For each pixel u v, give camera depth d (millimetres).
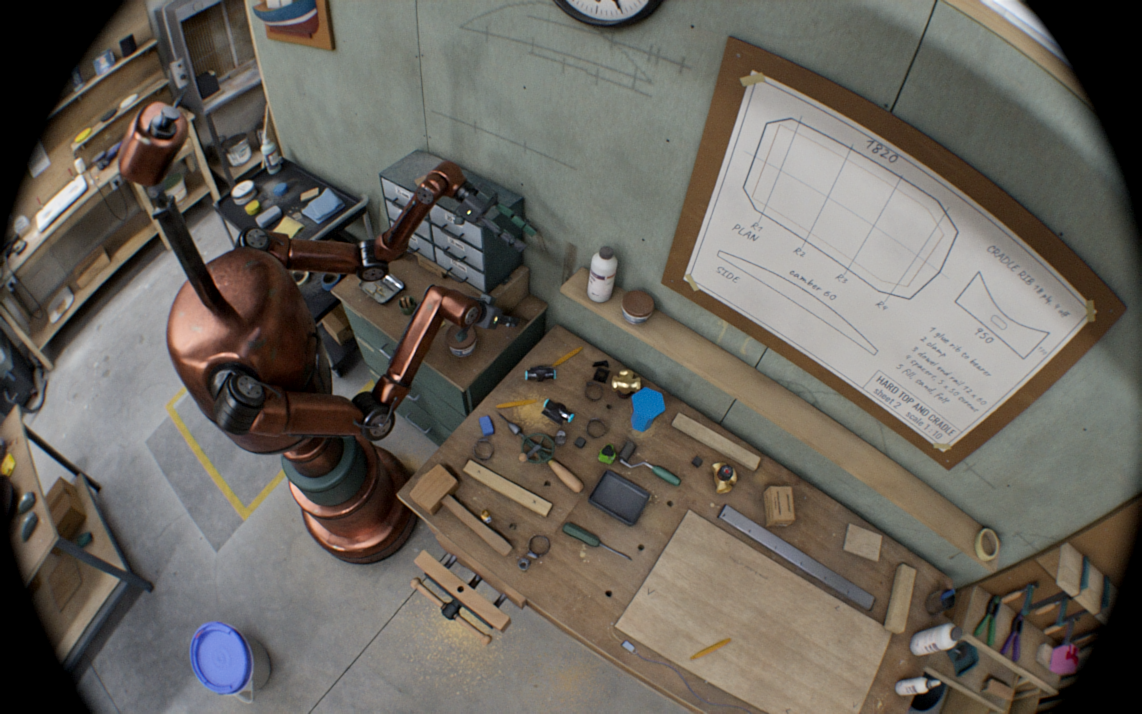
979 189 666
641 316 1388
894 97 681
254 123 3482
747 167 972
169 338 915
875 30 615
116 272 2833
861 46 654
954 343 902
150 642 1618
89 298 2680
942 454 1104
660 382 1700
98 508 1759
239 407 893
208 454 2200
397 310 1709
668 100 982
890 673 1185
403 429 2401
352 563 1992
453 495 1432
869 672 1182
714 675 1190
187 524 1984
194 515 2016
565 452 1534
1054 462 861
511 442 1538
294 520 2092
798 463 1535
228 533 2003
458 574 2058
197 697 1541
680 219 1180
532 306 1759
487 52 1144
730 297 1251
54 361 2350
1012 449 944
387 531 1937
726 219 1098
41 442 1500
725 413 1600
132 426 2209
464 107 1337
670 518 1445
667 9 820
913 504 1183
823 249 989
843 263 978
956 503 1181
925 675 1701
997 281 745
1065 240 593
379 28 1264
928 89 626
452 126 1422
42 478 1899
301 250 1253
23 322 2213
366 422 1202
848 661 1205
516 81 1169
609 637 1250
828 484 1507
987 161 631
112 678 1445
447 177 1225
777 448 1553
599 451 1545
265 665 1663
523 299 1773
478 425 1558
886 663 1204
